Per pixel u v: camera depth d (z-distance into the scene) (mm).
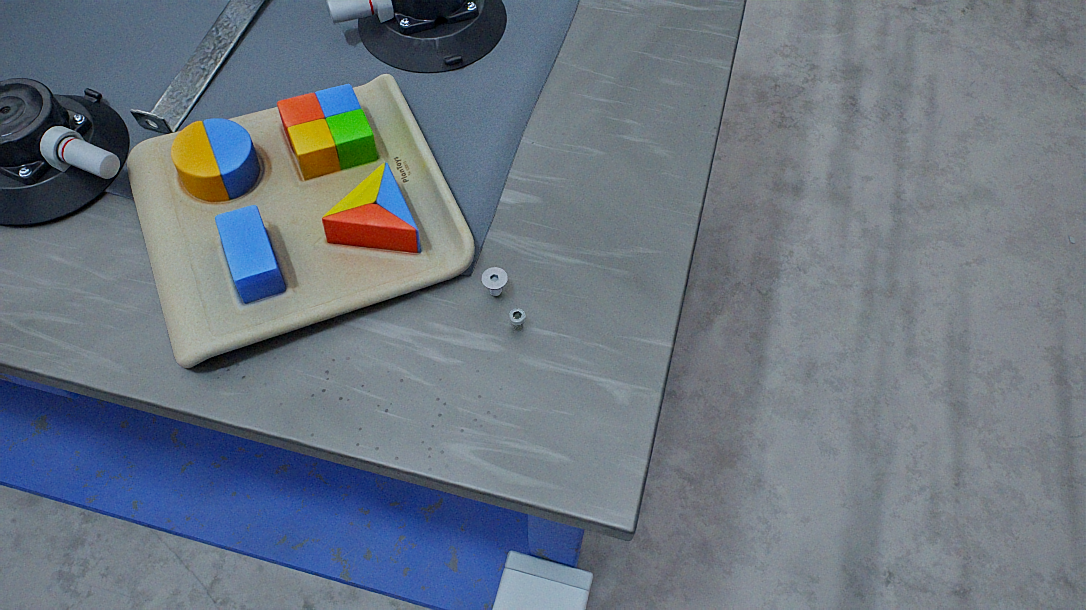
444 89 589
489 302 504
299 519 1137
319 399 471
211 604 1271
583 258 520
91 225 531
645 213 538
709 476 1378
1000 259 1601
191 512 1142
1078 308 1546
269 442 470
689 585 1288
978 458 1396
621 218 536
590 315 499
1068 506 1355
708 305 1545
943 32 1922
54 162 518
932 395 1454
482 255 521
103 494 1154
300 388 474
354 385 475
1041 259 1601
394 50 596
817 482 1373
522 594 651
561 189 548
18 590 1280
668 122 578
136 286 508
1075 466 1390
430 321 497
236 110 578
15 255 519
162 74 595
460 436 460
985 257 1603
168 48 608
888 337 1513
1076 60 1878
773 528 1334
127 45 610
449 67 596
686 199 544
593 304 503
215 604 1271
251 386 474
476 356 485
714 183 1692
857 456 1397
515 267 517
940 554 1315
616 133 573
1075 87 1835
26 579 1288
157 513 1141
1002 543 1324
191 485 1161
